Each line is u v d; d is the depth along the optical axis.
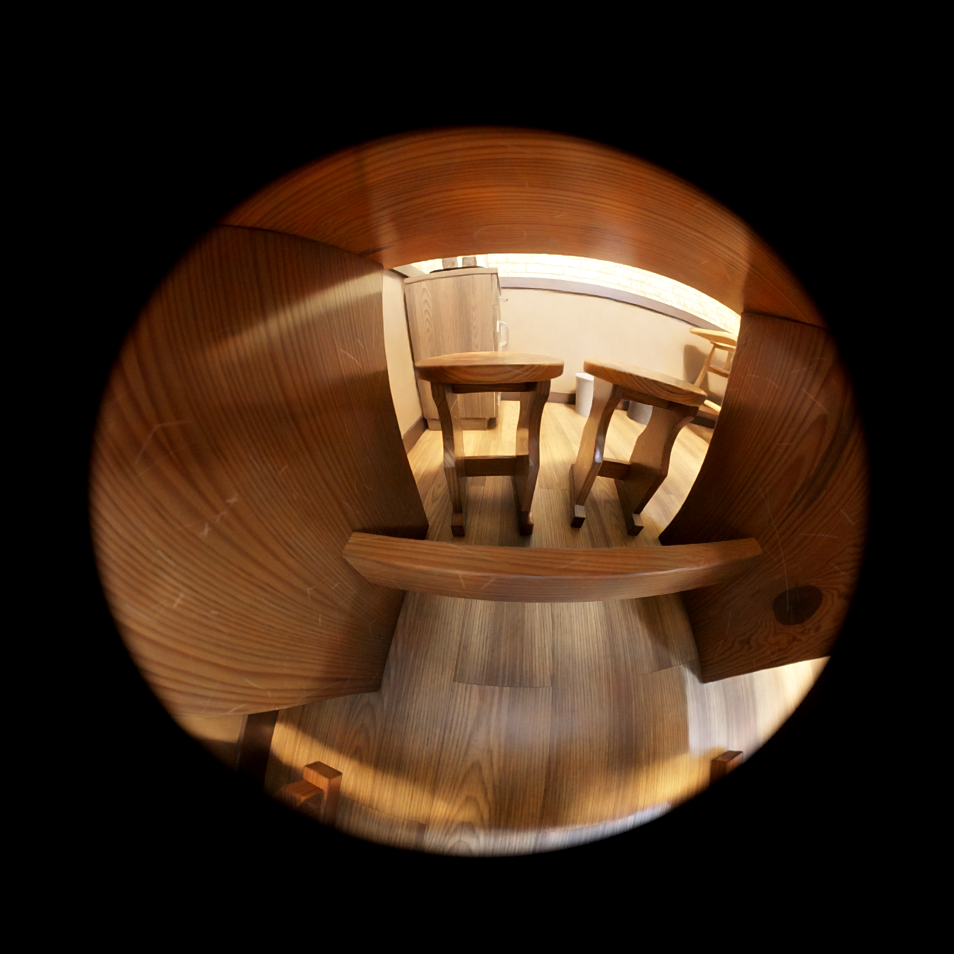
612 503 0.643
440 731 0.219
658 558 0.215
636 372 0.314
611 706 0.225
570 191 0.052
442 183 0.051
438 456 0.900
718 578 0.221
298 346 0.141
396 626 0.385
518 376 0.288
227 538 0.098
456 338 0.764
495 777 0.142
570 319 1.020
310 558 0.191
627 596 0.255
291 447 0.164
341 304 0.173
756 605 0.157
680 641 0.286
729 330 0.679
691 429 1.192
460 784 0.129
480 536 0.574
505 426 1.114
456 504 0.553
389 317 0.611
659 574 0.203
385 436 0.346
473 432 1.068
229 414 0.094
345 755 0.146
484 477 0.774
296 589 0.164
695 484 0.378
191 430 0.065
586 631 0.358
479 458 0.630
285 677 0.113
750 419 0.204
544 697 0.265
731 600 0.218
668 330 0.887
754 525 0.203
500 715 0.244
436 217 0.107
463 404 0.982
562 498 0.674
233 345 0.077
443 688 0.288
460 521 0.555
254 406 0.115
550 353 1.205
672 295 0.701
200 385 0.063
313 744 0.144
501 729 0.222
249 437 0.116
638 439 0.554
